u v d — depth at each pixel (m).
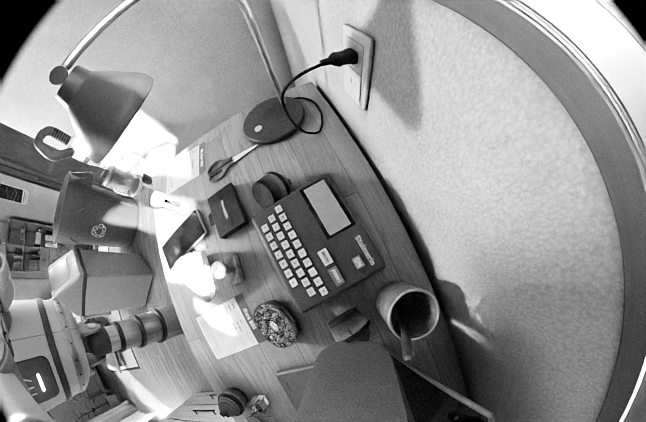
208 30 0.225
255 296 0.308
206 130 0.592
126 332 0.349
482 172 0.113
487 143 0.094
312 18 0.165
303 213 0.259
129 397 0.977
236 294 0.310
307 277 0.250
